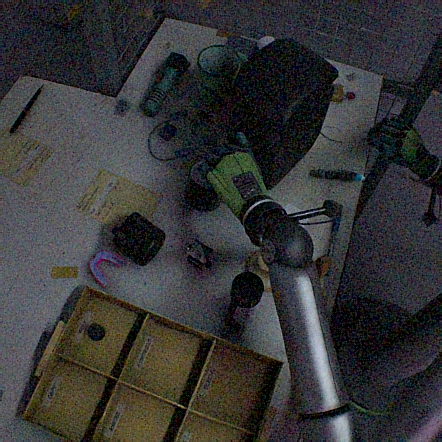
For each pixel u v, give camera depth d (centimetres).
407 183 205.3
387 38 248.2
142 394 77.0
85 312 82.8
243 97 75.2
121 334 81.4
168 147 99.7
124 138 100.4
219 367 79.5
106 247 89.1
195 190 86.9
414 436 52.4
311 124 86.2
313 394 59.0
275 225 65.3
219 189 72.0
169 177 96.4
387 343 133.8
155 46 113.2
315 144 101.3
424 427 52.0
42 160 97.3
